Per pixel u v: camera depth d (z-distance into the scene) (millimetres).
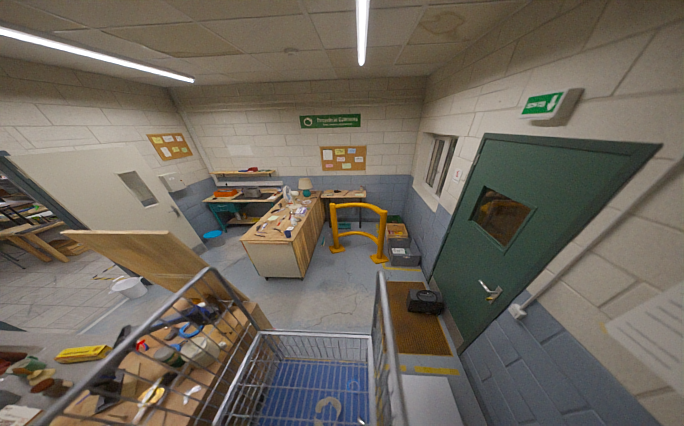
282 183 3700
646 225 612
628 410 650
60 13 1021
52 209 1875
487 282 1369
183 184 3048
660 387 582
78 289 2626
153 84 2653
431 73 2486
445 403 1410
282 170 3566
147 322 592
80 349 1077
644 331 613
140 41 1367
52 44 1251
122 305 2364
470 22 1239
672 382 558
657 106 592
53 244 3392
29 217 3028
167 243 856
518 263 1104
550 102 859
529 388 1025
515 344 1120
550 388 914
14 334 1230
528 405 1035
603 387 716
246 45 1487
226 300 1415
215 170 3642
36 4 945
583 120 787
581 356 788
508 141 1190
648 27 612
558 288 881
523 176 1076
